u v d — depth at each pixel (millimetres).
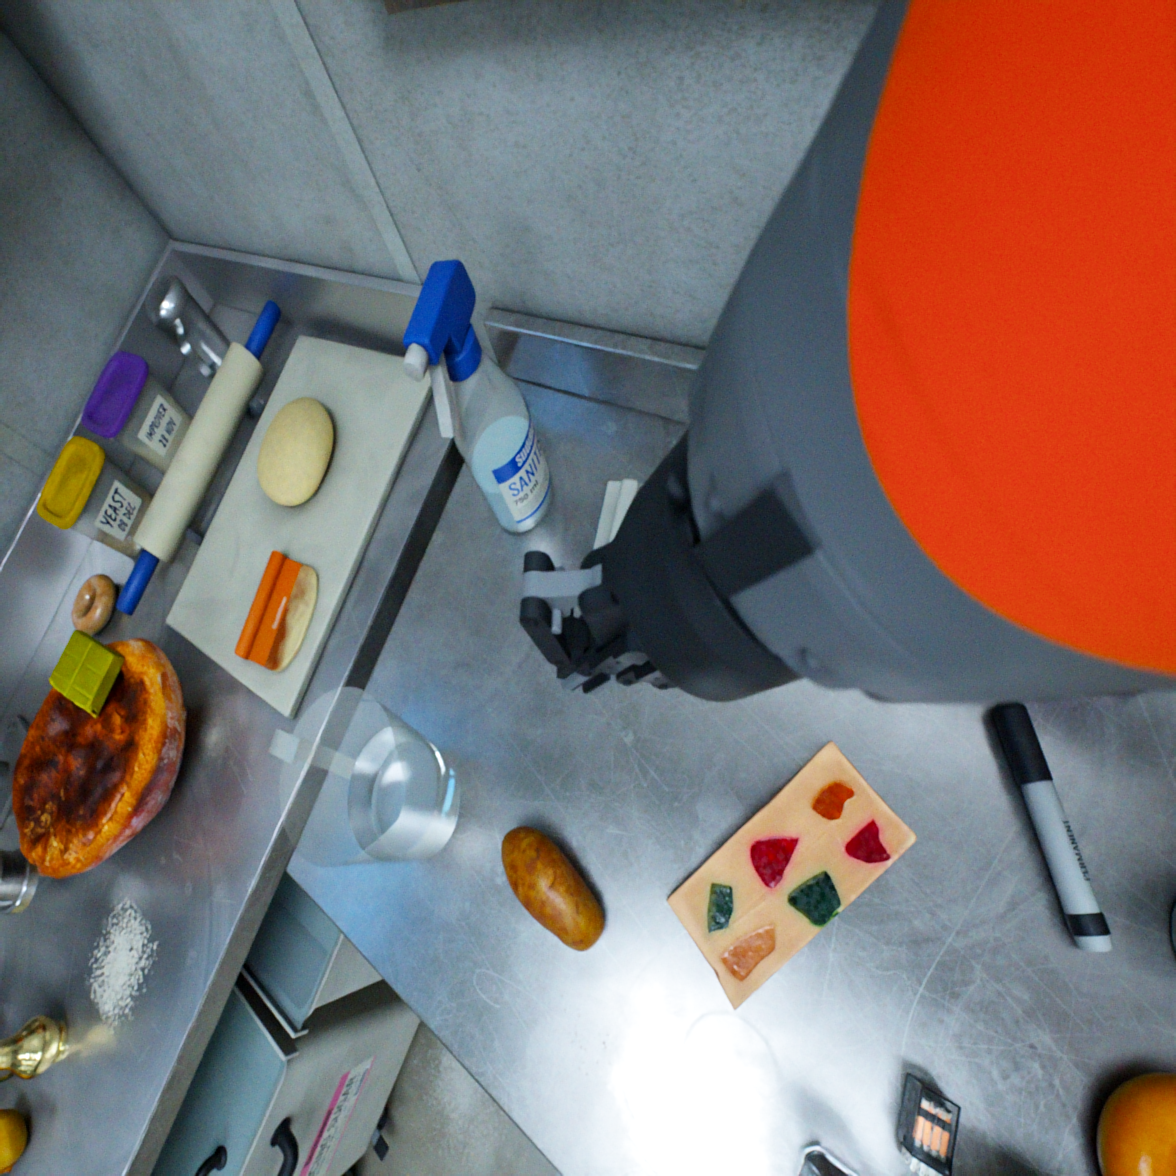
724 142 349
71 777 640
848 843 391
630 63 343
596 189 425
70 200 822
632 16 323
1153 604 62
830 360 81
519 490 532
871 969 382
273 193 669
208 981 623
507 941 484
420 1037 1381
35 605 927
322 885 574
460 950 499
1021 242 55
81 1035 676
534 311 575
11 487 865
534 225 486
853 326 76
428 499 695
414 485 700
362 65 454
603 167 407
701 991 417
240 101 571
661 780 469
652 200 407
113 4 561
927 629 88
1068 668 78
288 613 696
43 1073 684
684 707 478
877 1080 365
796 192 93
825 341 82
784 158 338
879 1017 373
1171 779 348
